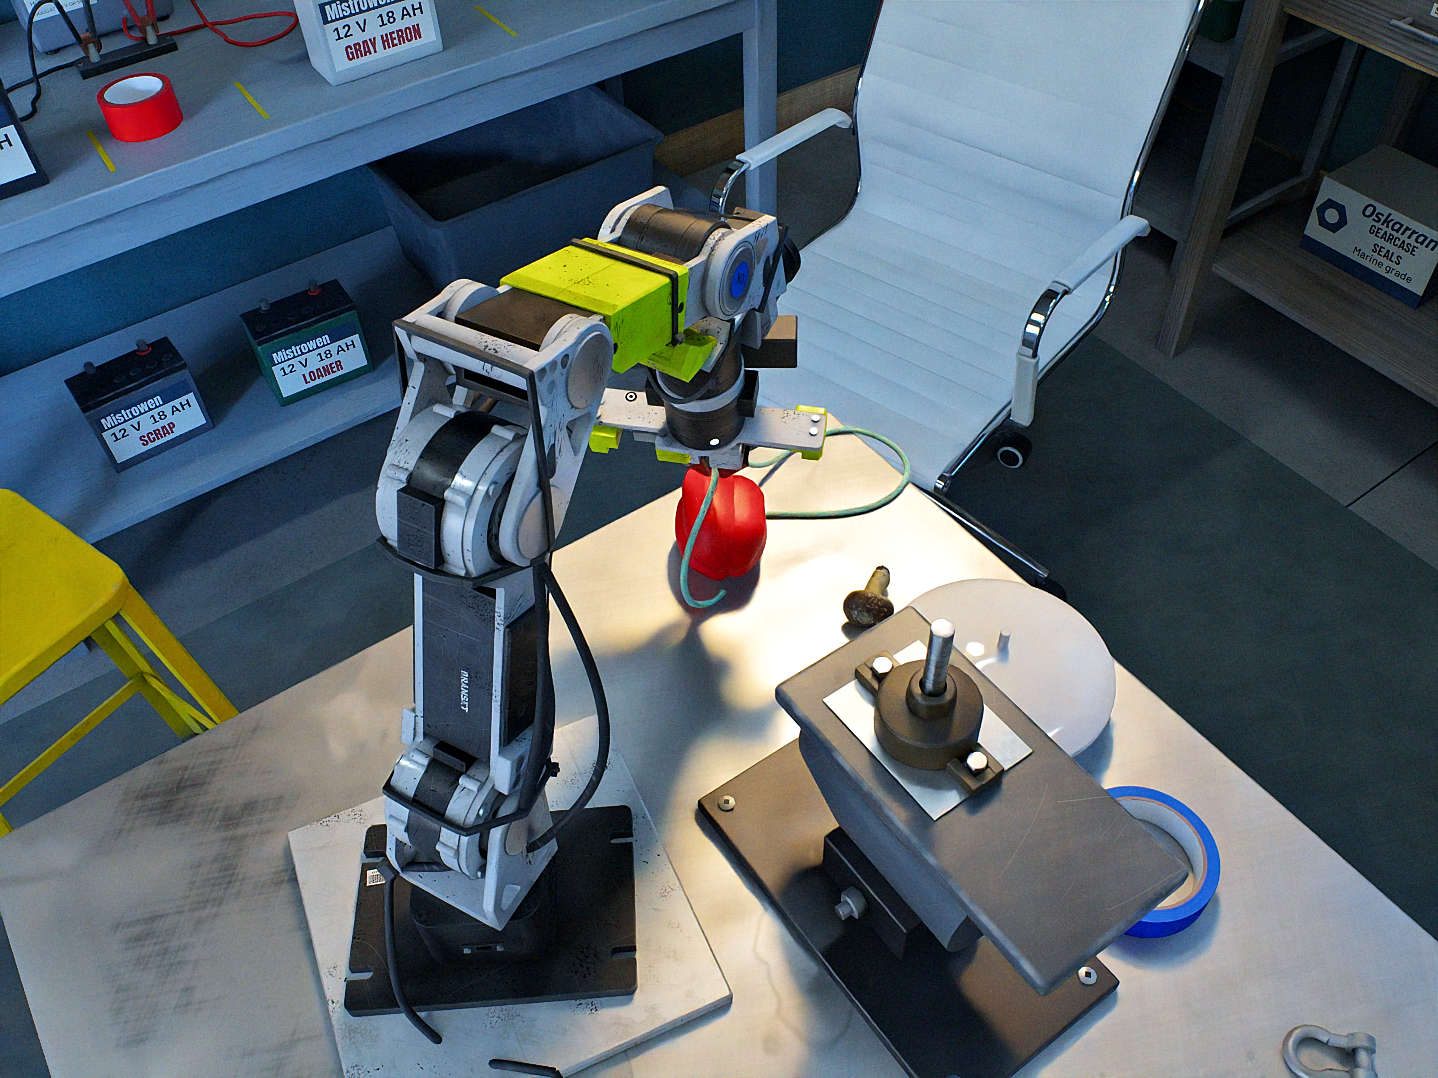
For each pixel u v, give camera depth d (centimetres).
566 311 57.5
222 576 213.0
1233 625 199.3
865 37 306.6
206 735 88.0
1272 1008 72.3
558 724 87.9
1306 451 226.7
